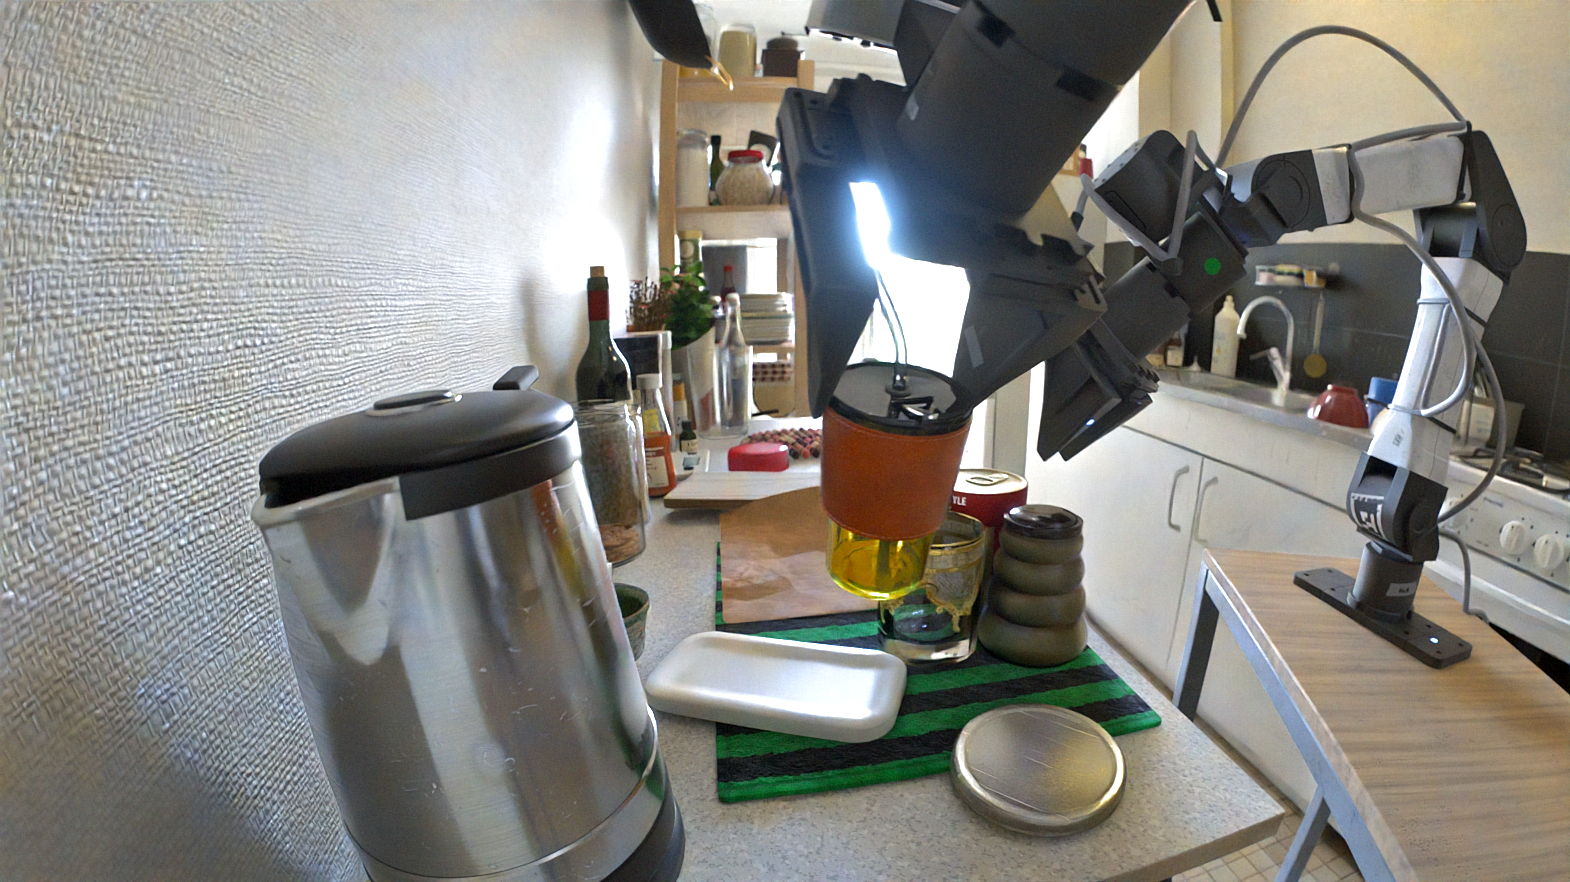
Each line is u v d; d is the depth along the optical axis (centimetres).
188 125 12.0
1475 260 39.6
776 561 64.4
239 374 17.9
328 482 16.2
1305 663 46.5
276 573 15.7
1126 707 41.6
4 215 5.2
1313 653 48.0
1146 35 14.2
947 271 354.8
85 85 6.6
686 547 68.8
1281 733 127.3
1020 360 25.3
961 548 43.7
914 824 32.2
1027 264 20.3
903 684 42.5
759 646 46.2
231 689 16.7
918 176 19.0
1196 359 212.8
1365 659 46.6
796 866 29.1
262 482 15.1
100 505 10.6
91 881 7.6
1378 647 48.3
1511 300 106.3
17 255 6.0
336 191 23.6
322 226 22.9
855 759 36.6
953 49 16.3
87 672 9.5
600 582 23.4
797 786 34.1
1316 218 38.1
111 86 7.7
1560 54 75.9
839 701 40.4
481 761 18.1
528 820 19.4
